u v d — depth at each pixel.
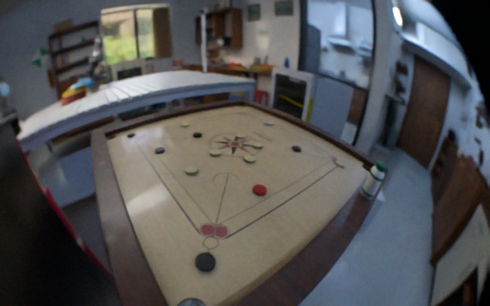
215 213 0.358
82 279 0.270
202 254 0.282
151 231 0.328
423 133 1.572
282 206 0.364
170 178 0.448
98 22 1.714
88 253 0.381
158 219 0.350
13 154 0.158
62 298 0.171
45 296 0.136
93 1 1.532
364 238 0.955
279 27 1.666
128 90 1.002
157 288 0.228
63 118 0.687
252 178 0.438
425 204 1.083
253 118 0.773
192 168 0.462
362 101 2.360
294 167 0.473
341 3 1.569
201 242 0.309
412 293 0.521
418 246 0.758
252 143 0.563
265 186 0.414
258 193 0.387
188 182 0.433
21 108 1.917
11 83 1.535
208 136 0.625
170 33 2.658
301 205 0.364
